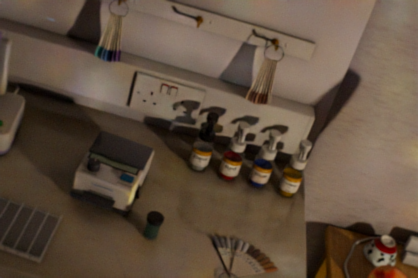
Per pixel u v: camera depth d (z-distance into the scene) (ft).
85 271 3.794
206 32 4.681
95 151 4.353
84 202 4.248
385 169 5.241
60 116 4.899
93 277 3.775
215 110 4.821
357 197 5.411
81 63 4.714
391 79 4.818
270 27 4.616
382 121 5.012
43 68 4.763
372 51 4.715
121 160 4.401
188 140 5.088
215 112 4.829
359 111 4.986
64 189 4.292
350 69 4.808
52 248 3.863
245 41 4.648
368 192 5.375
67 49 4.664
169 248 4.127
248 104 4.769
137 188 4.222
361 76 4.829
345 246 5.369
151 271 3.934
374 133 5.075
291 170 4.844
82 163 4.200
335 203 5.463
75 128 4.833
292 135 4.873
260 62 4.767
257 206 4.680
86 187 4.167
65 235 3.975
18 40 4.659
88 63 4.709
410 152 5.135
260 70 4.588
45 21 4.743
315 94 4.863
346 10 4.494
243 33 4.617
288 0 4.498
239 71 4.821
